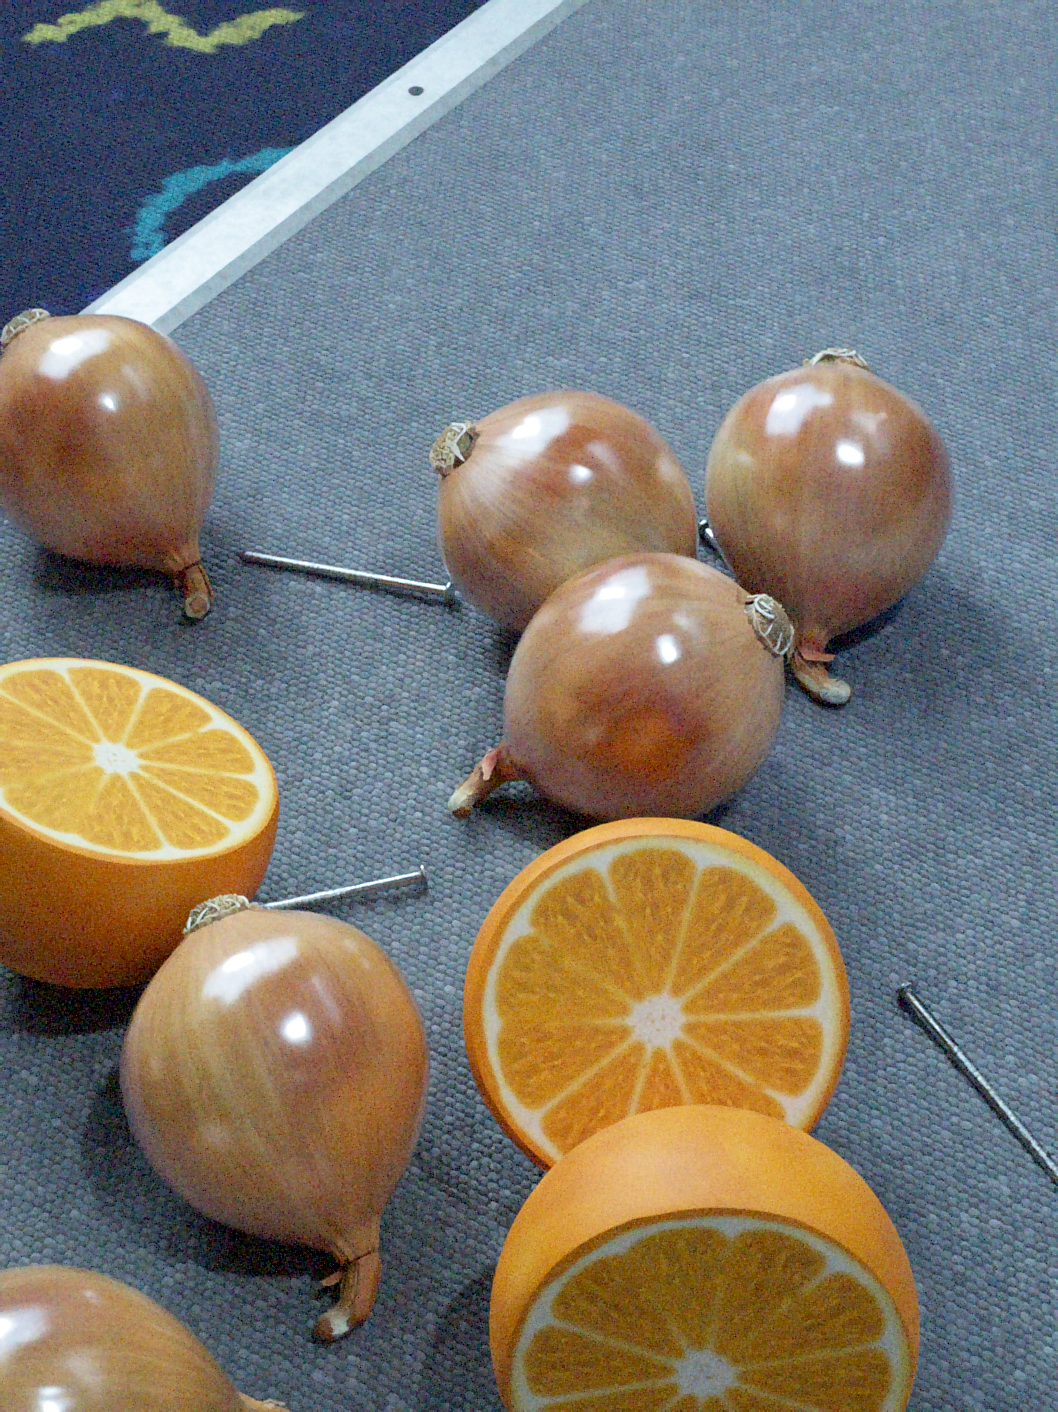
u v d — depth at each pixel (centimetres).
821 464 78.7
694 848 64.7
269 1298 66.4
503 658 82.9
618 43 109.0
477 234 99.4
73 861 66.9
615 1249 56.9
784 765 79.4
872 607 80.8
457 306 96.2
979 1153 69.3
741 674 73.1
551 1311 57.7
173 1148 63.7
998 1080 70.9
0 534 87.5
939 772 79.1
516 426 78.9
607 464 78.0
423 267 97.9
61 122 105.3
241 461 90.0
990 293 96.3
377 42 109.3
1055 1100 70.4
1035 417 91.1
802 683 81.4
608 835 65.0
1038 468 89.2
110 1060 71.8
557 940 64.7
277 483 89.1
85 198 101.5
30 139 104.5
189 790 70.7
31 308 96.4
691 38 109.2
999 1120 70.0
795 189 101.2
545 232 99.4
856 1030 72.2
